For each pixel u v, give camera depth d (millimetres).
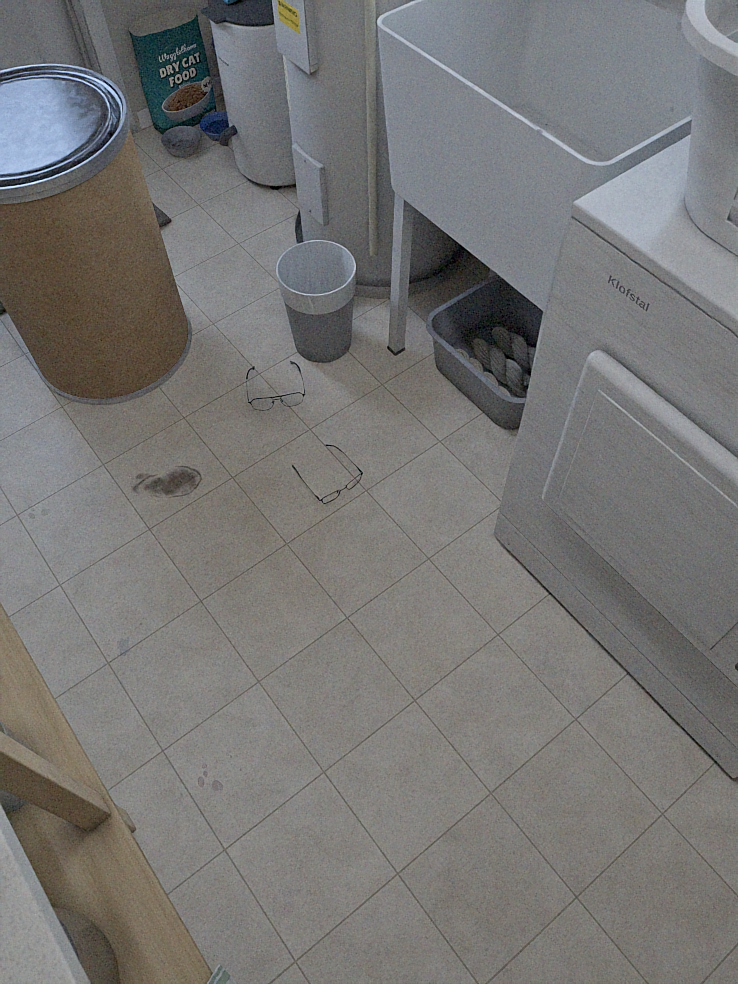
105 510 1839
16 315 1789
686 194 977
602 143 1605
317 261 1977
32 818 1331
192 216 2383
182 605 1709
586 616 1608
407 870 1424
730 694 1328
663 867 1418
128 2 2320
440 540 1781
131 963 1215
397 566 1749
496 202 1360
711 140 864
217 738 1556
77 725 1574
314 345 2001
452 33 1473
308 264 1977
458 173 1401
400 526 1802
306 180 1983
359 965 1346
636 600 1413
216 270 2256
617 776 1504
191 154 2546
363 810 1480
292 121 1918
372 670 1624
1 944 589
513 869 1422
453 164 1397
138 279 1773
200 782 1513
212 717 1579
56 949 587
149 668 1635
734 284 921
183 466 1899
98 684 1619
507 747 1537
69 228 1564
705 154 887
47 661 1647
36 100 1601
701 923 1369
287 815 1478
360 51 1617
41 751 1391
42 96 1608
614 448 1156
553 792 1491
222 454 1917
